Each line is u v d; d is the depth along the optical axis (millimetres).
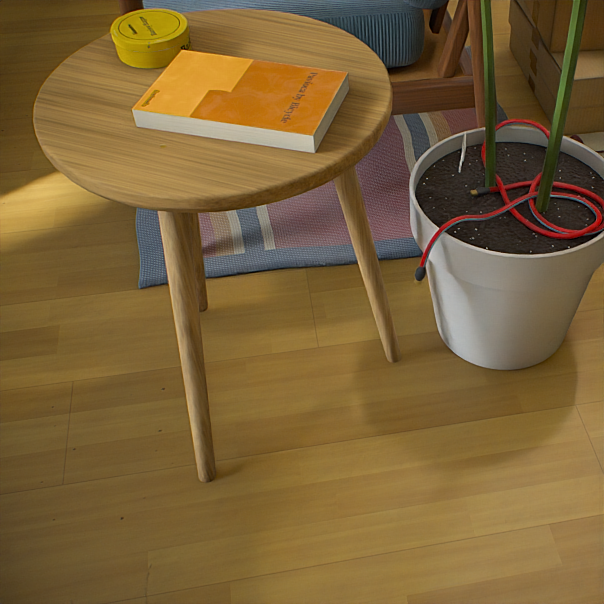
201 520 1160
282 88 939
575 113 1782
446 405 1308
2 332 1386
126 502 1176
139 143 898
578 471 1232
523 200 1220
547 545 1149
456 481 1214
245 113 903
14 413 1275
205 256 1511
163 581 1098
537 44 1834
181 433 1258
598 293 1489
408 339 1401
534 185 1247
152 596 1083
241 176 864
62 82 976
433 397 1318
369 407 1301
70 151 885
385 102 966
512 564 1128
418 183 1267
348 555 1130
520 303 1212
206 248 1526
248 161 882
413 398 1316
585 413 1305
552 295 1213
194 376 1079
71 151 885
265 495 1190
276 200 871
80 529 1145
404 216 1608
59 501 1174
